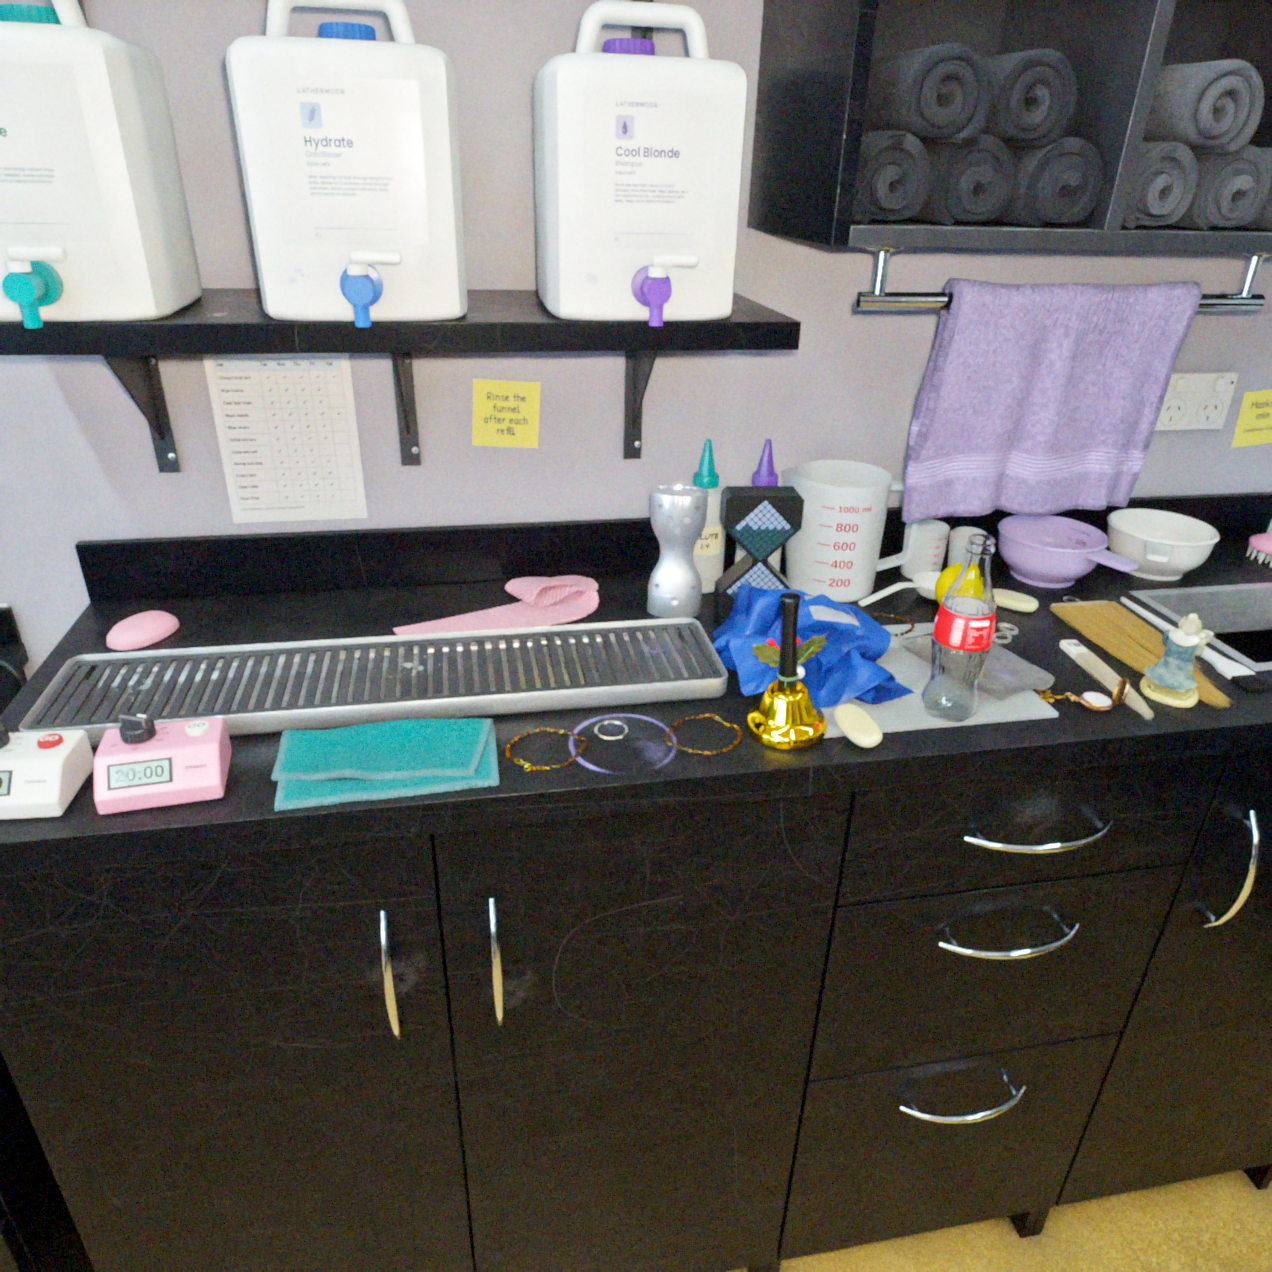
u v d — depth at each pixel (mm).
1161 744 862
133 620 962
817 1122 1063
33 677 890
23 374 940
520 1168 997
